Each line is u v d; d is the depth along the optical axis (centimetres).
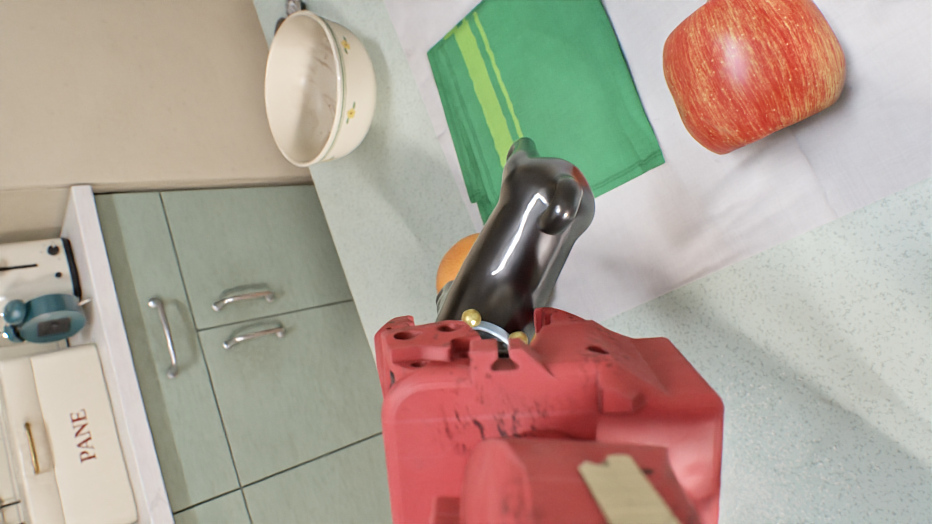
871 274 28.3
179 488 112.7
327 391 139.9
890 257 27.7
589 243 40.2
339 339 147.6
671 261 35.9
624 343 12.9
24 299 117.9
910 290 27.2
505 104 43.6
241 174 146.5
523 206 19.9
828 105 25.1
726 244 33.3
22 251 120.9
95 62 134.7
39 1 132.2
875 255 28.1
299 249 151.3
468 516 8.2
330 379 141.7
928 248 26.5
